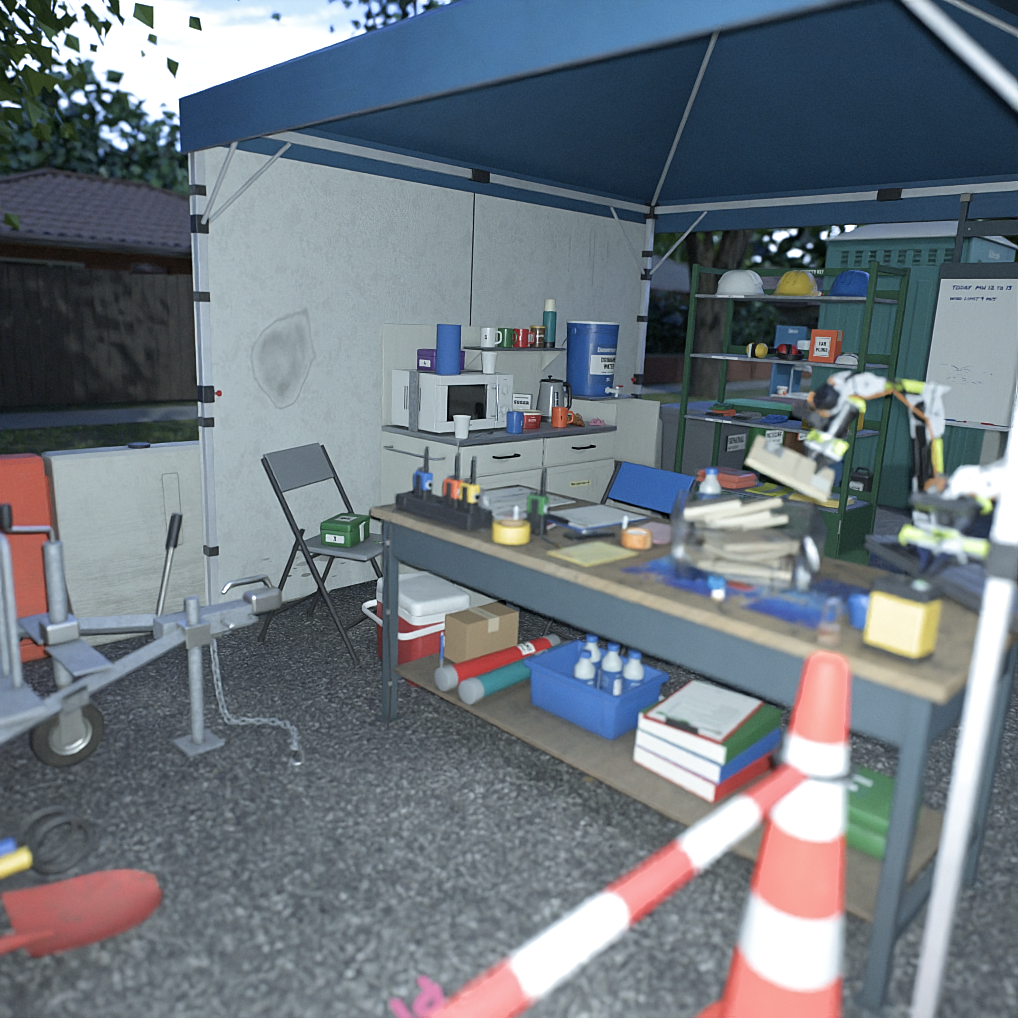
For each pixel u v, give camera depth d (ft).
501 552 7.713
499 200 14.346
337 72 8.025
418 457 12.602
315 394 12.473
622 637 6.986
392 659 9.436
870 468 22.788
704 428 17.559
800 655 5.719
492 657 9.279
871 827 6.386
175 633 8.376
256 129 9.187
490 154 13.683
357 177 12.322
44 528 7.620
